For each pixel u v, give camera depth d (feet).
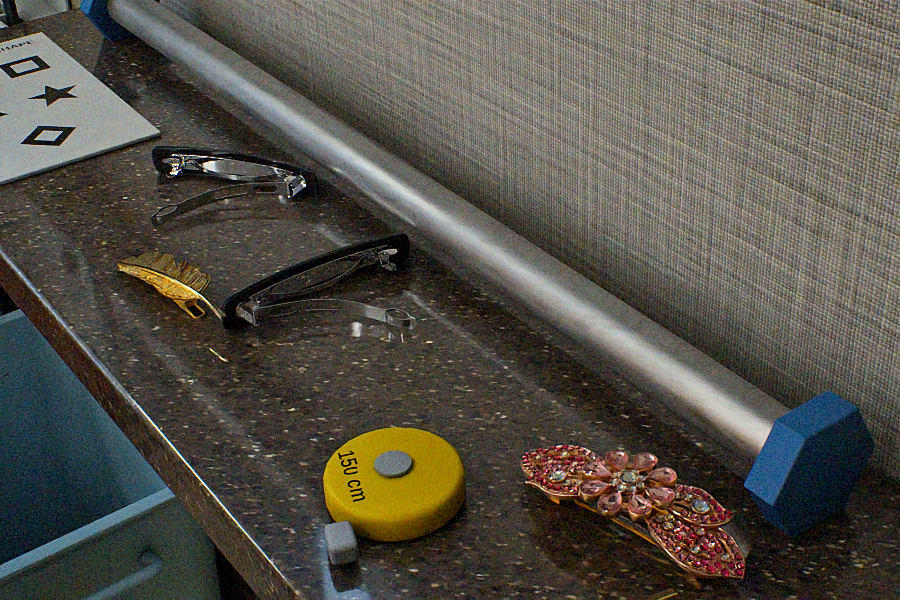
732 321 1.804
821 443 1.504
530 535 1.587
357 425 1.773
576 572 1.533
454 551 1.570
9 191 2.359
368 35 2.347
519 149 2.082
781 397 1.775
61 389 4.556
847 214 1.564
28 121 2.571
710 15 1.636
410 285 2.050
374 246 2.067
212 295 2.051
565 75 1.918
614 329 1.744
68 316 2.020
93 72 2.776
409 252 2.130
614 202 1.928
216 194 2.317
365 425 1.772
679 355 1.678
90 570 3.597
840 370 1.665
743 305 1.774
